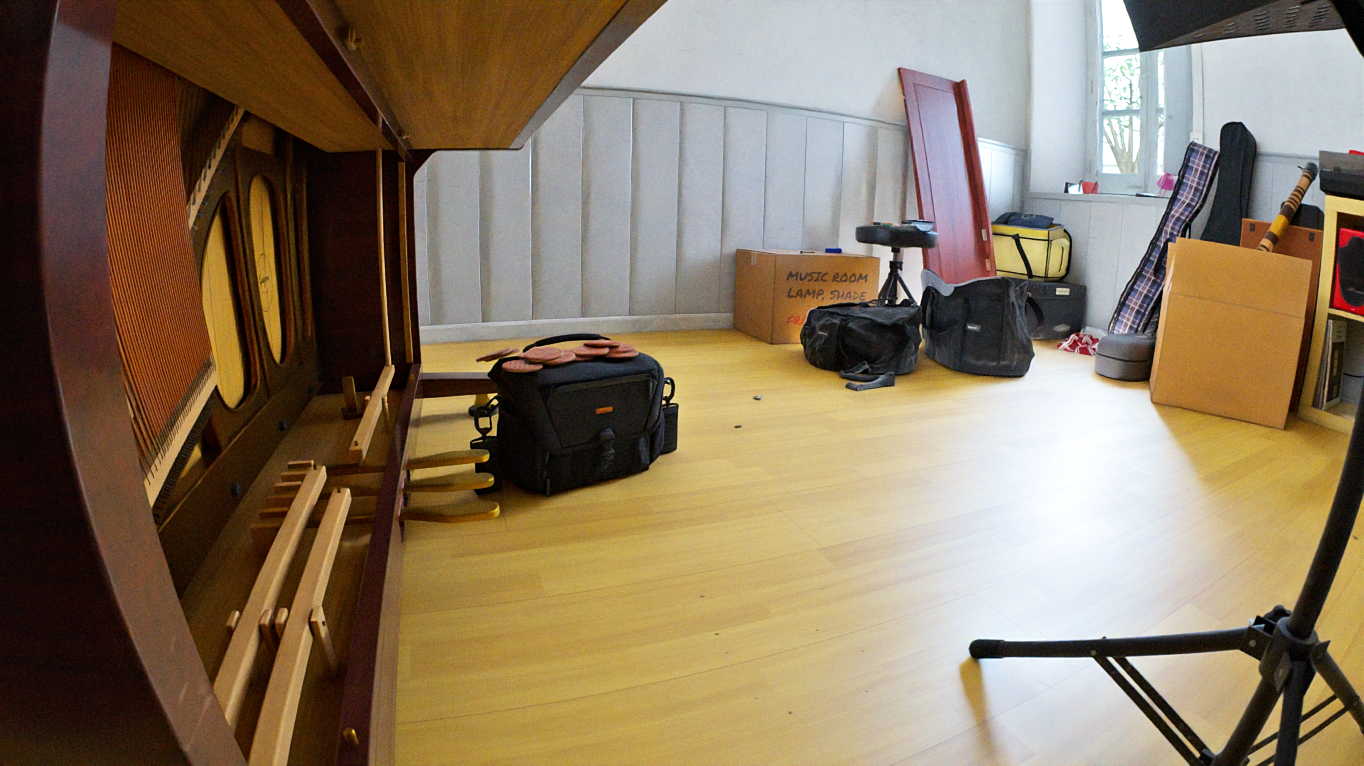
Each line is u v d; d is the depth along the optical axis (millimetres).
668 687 609
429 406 1525
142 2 269
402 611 705
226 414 726
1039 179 3148
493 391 1442
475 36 488
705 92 2441
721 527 962
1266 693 325
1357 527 803
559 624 707
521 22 458
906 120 2805
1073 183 2991
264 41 417
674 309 2627
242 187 777
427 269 2235
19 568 94
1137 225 2519
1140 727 492
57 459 95
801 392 1739
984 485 1117
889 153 2801
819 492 1093
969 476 1161
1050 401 1704
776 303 2354
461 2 399
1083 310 2824
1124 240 2603
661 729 550
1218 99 1985
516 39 507
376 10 393
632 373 1077
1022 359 1983
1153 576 767
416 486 805
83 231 102
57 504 97
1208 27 338
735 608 752
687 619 728
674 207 2512
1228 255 1462
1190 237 2255
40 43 72
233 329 818
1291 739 259
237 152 747
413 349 1389
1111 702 537
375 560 575
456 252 2257
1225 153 1881
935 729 537
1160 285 2146
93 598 104
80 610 102
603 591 781
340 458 973
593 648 667
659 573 828
